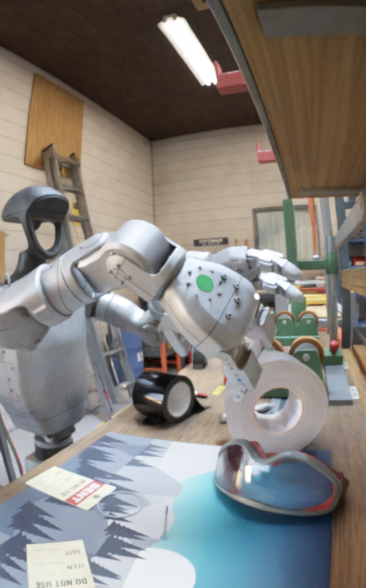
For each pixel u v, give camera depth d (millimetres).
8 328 362
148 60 2826
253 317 334
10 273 2571
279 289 596
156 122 4382
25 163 2642
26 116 2600
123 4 1922
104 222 3906
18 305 343
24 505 334
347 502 319
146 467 450
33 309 345
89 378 3555
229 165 4703
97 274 339
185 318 309
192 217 4950
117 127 4124
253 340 383
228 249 600
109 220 4006
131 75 3090
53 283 343
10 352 559
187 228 4988
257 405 642
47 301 345
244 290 338
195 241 4957
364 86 176
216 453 485
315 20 112
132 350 3642
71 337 644
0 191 2424
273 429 463
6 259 2527
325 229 1398
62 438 650
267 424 483
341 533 268
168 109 3999
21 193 596
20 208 586
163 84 3344
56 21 1987
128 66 2903
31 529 290
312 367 703
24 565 230
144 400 610
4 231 2496
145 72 3056
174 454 489
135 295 4585
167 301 319
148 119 4264
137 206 4671
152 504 358
